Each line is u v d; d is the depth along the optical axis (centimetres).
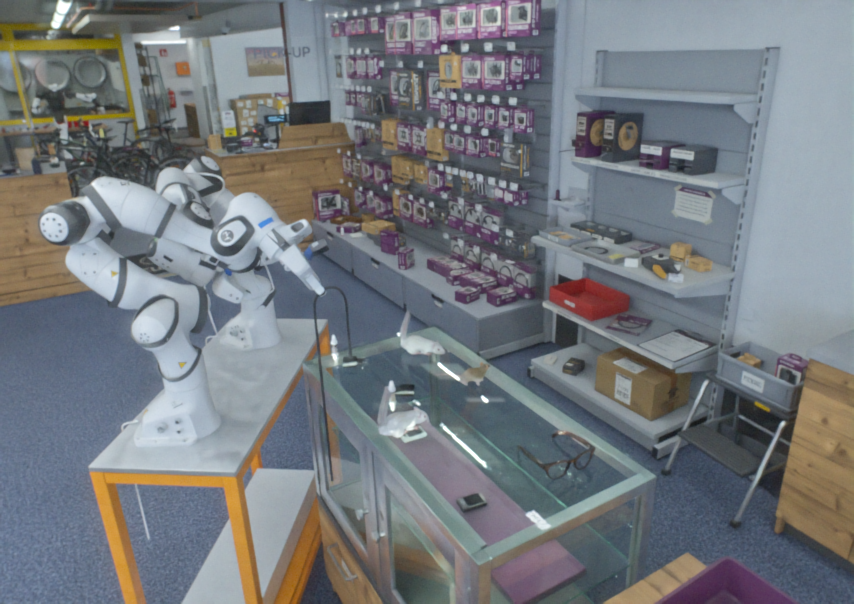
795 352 278.5
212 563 207.0
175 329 153.6
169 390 164.2
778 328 283.2
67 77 1415.7
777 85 261.3
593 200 362.8
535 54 375.0
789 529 255.2
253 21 760.4
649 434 302.6
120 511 165.6
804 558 243.7
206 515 275.5
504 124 386.8
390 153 568.1
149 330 149.5
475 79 399.8
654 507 272.9
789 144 262.0
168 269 178.4
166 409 164.9
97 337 455.0
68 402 369.5
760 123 265.0
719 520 264.4
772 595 124.4
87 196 148.9
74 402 369.4
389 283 497.1
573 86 362.9
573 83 362.4
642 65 314.2
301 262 144.9
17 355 430.4
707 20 282.5
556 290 358.5
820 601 224.8
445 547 131.7
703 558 245.1
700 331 316.7
